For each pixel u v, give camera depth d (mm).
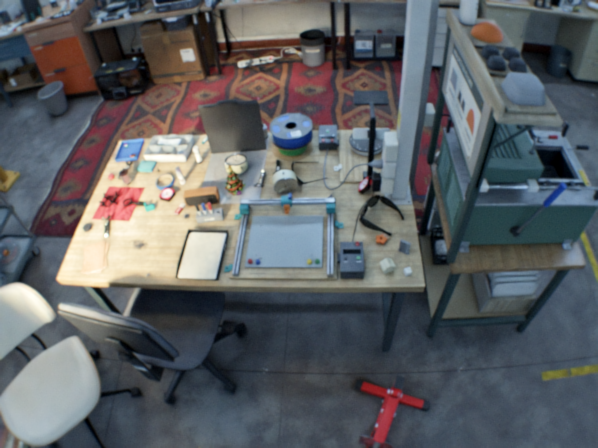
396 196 1737
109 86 3783
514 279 1869
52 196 3039
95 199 1897
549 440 1687
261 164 1952
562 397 1816
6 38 3434
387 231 1628
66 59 3582
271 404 1965
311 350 2139
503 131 1496
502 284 1843
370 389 1941
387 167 1598
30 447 1795
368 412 1905
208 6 3360
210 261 1602
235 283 1550
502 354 2020
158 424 1912
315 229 1664
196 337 1704
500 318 2006
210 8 3370
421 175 2879
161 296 1843
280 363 2103
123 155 2087
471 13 1347
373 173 1703
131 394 1972
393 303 1693
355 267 1502
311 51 3783
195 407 1969
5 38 3402
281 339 2190
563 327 2066
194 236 1687
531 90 1008
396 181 1670
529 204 1423
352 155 1935
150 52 3679
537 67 3803
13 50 3550
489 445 1726
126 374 2093
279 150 1989
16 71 4082
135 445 1838
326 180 1859
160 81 3937
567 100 3420
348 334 2181
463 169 1555
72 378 1601
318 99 3548
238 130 1917
